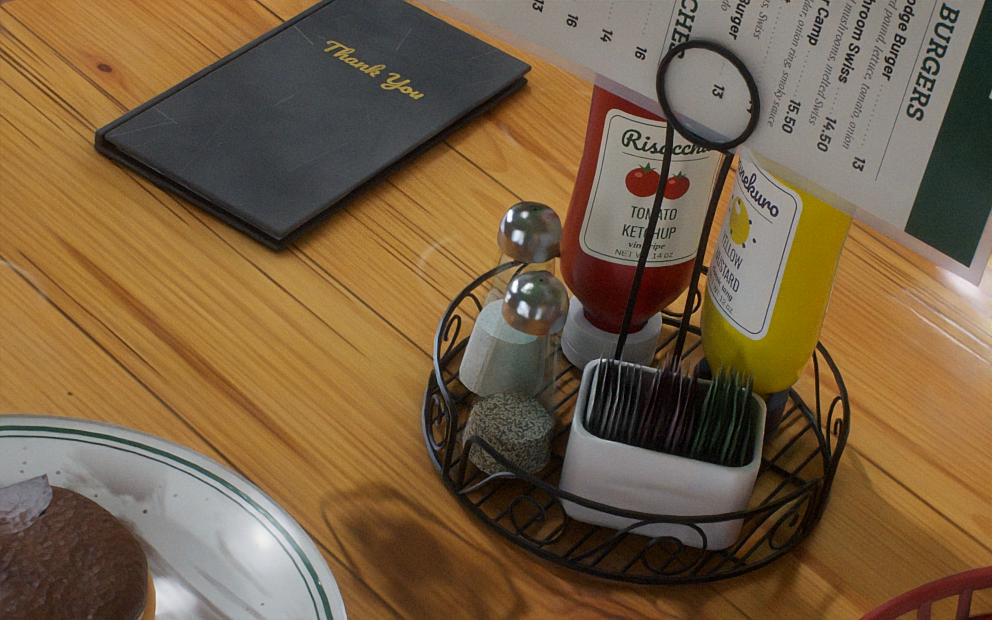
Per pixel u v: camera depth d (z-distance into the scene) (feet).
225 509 3.754
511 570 3.843
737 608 3.853
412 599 3.762
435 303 4.316
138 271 4.263
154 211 4.397
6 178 4.406
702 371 4.123
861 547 4.002
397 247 4.422
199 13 4.900
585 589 3.835
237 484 3.786
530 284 3.779
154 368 4.079
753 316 3.913
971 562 4.014
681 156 3.924
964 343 4.452
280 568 3.677
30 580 3.477
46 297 4.175
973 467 4.194
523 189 4.612
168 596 3.660
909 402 4.301
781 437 4.180
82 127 4.555
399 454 4.007
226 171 4.443
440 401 4.121
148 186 4.450
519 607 3.783
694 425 4.004
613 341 4.149
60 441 3.810
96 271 4.247
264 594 3.643
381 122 4.630
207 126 4.538
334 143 4.557
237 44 4.837
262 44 4.769
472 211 4.536
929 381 4.354
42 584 3.474
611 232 4.012
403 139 4.599
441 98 4.719
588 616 3.792
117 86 4.670
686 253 4.062
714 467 3.803
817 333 3.950
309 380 4.113
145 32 4.821
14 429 3.809
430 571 3.813
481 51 4.864
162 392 4.037
